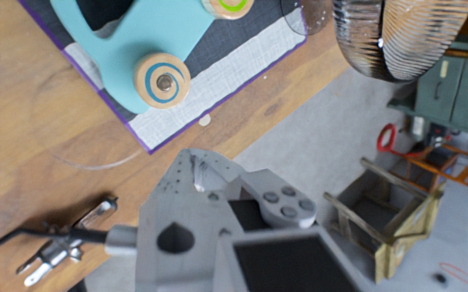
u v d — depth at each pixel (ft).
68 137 0.709
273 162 5.741
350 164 7.734
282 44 0.958
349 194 8.604
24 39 0.576
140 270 0.248
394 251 6.184
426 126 7.690
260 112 1.049
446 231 7.759
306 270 0.197
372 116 7.216
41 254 0.709
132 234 0.320
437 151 9.473
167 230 0.287
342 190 8.194
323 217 8.291
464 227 7.667
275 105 1.078
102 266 4.453
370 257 7.997
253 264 0.195
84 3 0.601
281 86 1.050
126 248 0.315
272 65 0.974
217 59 0.841
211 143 0.983
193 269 0.241
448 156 9.230
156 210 0.305
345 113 6.436
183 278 0.235
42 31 0.586
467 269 6.991
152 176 0.905
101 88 0.696
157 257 0.247
